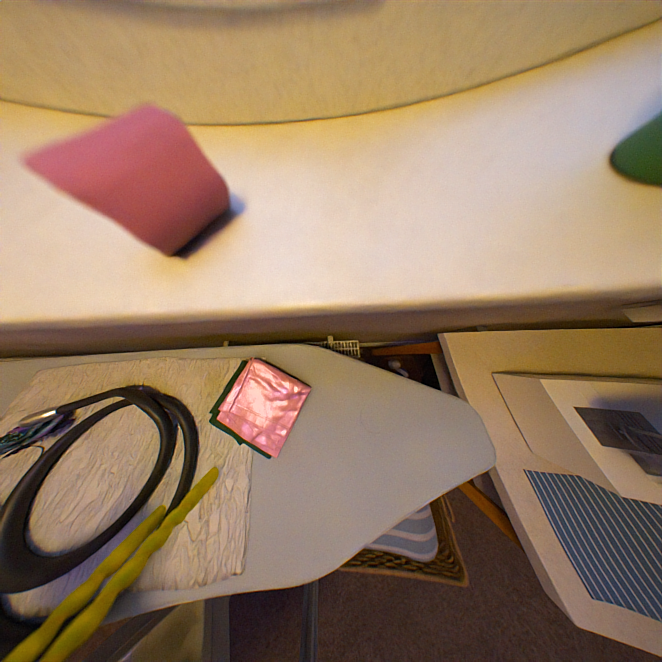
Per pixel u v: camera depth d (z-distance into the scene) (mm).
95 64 172
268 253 136
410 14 152
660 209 128
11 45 173
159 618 297
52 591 262
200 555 256
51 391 341
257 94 176
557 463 347
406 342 1070
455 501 913
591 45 184
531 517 352
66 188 90
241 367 320
